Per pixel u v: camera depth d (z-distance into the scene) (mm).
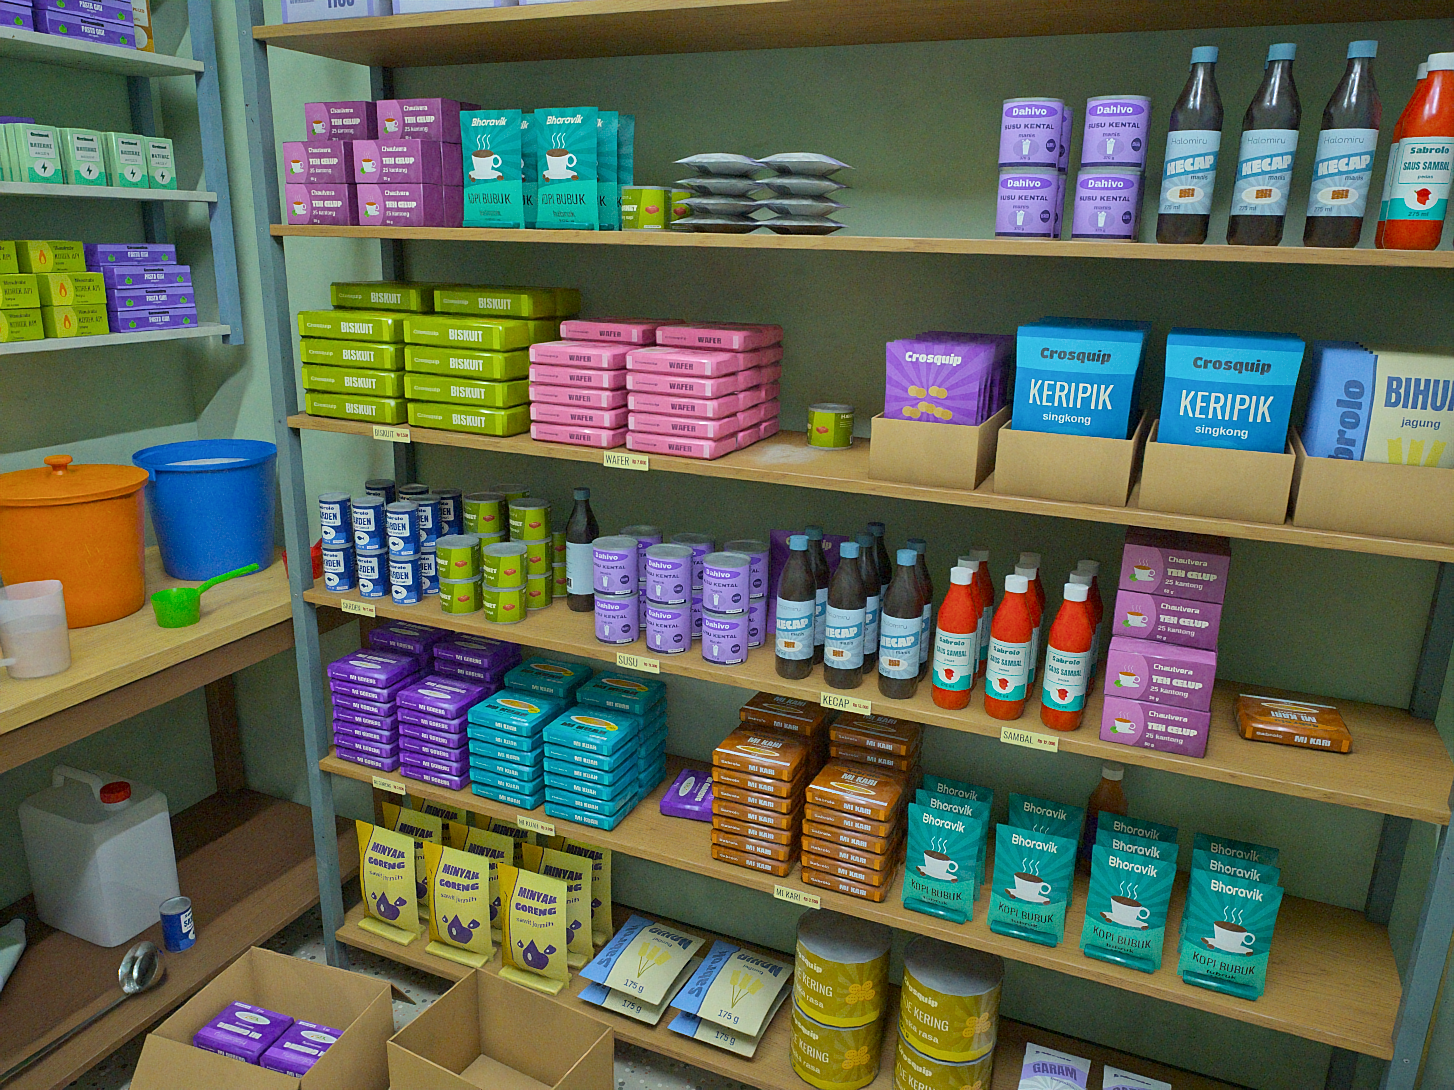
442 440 1734
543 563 1864
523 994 1893
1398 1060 1360
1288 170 1198
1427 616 1521
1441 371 1200
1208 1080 1814
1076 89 1536
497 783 1895
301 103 2088
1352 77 1156
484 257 2006
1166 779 1730
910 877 1624
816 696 1572
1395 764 1384
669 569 1647
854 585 1537
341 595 1933
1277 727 1426
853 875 1644
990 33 1519
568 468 2046
